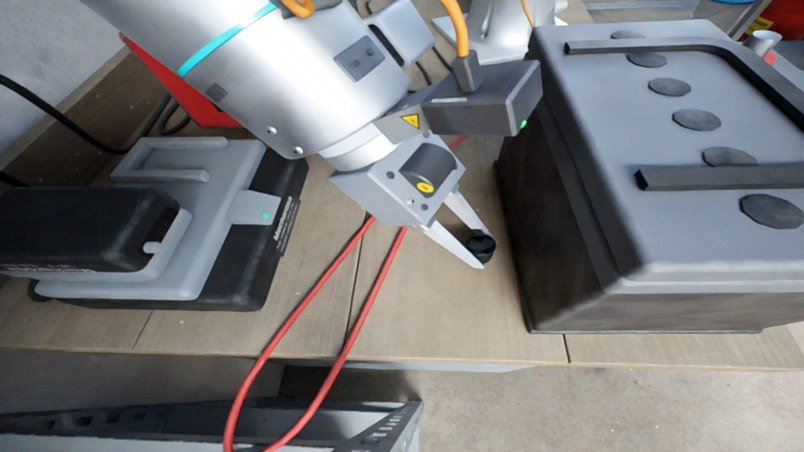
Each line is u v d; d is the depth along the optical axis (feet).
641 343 0.924
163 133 1.556
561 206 0.704
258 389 3.027
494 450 3.047
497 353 0.924
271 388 3.272
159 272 0.819
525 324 0.969
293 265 1.120
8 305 1.074
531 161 0.894
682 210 0.475
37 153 1.203
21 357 1.278
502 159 1.229
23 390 1.286
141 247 0.756
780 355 0.892
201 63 0.510
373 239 1.170
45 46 1.347
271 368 3.268
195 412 1.908
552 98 0.717
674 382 3.319
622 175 0.520
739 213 0.468
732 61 0.688
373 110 0.592
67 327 1.021
